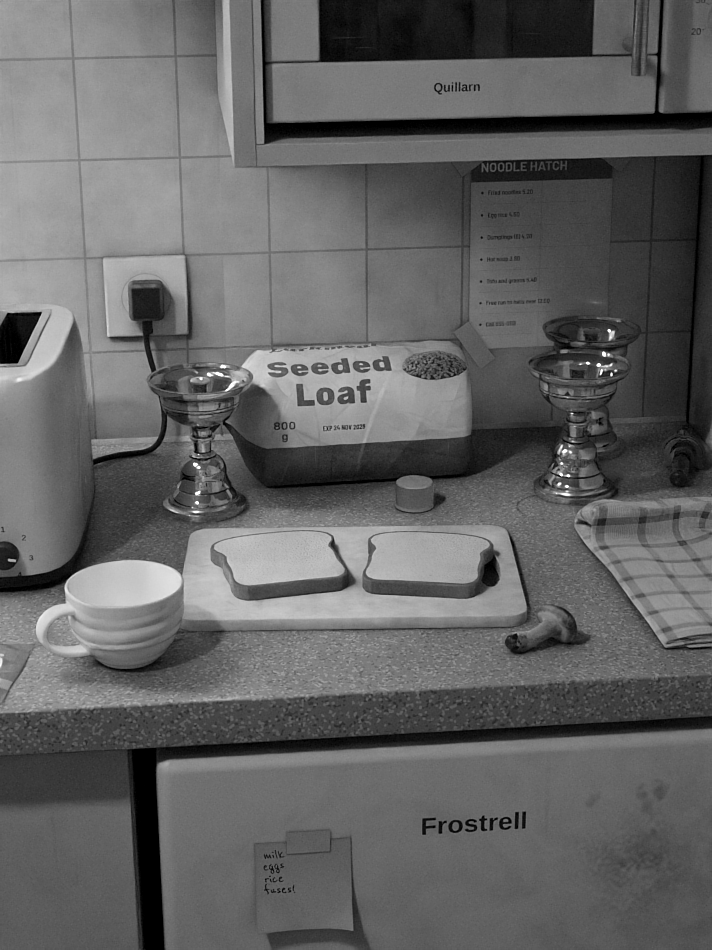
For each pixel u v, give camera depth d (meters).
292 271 1.890
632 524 1.639
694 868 1.480
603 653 1.452
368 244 1.889
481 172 1.874
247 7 1.427
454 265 1.906
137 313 1.854
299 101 1.467
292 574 1.544
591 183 1.890
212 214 1.861
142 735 1.385
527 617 1.517
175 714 1.381
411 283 1.908
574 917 1.484
